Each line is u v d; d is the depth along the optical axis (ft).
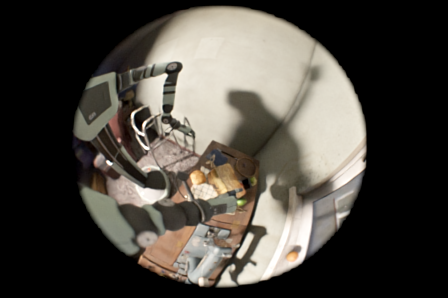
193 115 2.975
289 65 0.651
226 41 0.688
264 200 1.304
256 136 2.687
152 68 0.433
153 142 4.357
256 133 2.615
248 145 3.057
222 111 2.522
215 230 0.814
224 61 1.324
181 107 2.873
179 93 2.447
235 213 1.141
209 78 1.847
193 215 0.341
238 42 0.651
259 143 2.820
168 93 0.889
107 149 0.460
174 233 0.569
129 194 1.696
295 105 1.344
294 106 1.394
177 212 0.277
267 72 1.191
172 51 0.968
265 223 0.772
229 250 0.249
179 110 3.002
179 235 0.571
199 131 3.425
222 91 2.061
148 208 0.196
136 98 3.188
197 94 2.335
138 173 1.723
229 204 0.539
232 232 0.821
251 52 0.855
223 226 0.910
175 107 2.951
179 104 2.798
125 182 1.943
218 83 1.909
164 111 1.075
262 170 2.131
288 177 1.046
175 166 3.888
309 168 0.642
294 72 0.732
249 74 1.445
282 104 1.642
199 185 1.397
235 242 0.626
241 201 1.193
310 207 0.334
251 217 1.236
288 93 1.325
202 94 2.295
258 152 3.035
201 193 1.300
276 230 0.449
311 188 0.478
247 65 1.250
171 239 0.433
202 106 2.608
